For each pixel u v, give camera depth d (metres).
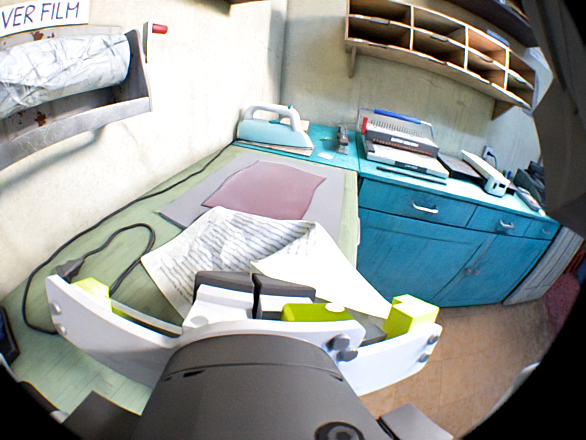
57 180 0.182
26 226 0.116
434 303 0.619
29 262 0.107
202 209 0.344
